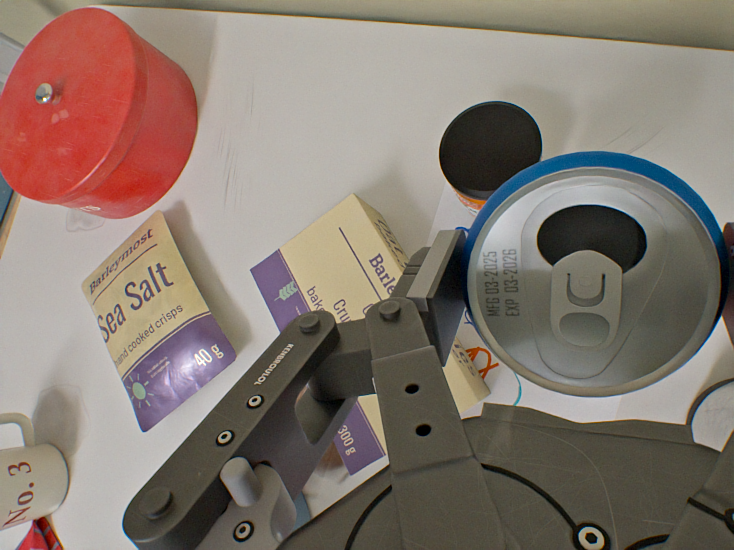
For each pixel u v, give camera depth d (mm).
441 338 117
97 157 418
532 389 342
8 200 1754
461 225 378
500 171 293
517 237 115
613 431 71
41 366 531
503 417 78
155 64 451
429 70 409
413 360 84
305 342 104
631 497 61
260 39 482
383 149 414
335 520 68
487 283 120
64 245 545
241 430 86
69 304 529
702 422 273
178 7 563
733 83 323
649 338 107
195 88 505
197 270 469
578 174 107
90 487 480
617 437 69
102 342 502
